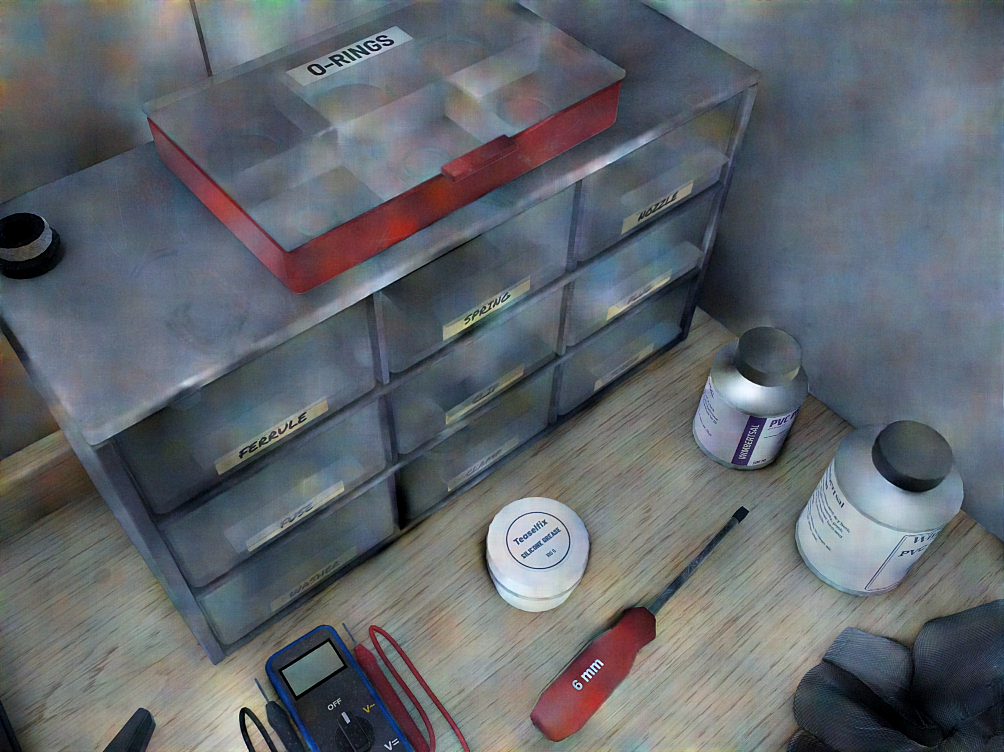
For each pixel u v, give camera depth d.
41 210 0.450
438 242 0.445
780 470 0.657
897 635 0.582
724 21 0.600
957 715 0.541
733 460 0.649
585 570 0.603
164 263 0.430
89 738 0.528
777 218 0.649
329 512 0.531
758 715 0.548
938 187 0.539
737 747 0.536
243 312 0.413
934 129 0.523
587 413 0.683
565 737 0.523
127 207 0.453
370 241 0.427
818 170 0.601
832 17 0.538
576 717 0.522
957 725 0.528
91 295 0.416
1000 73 0.479
